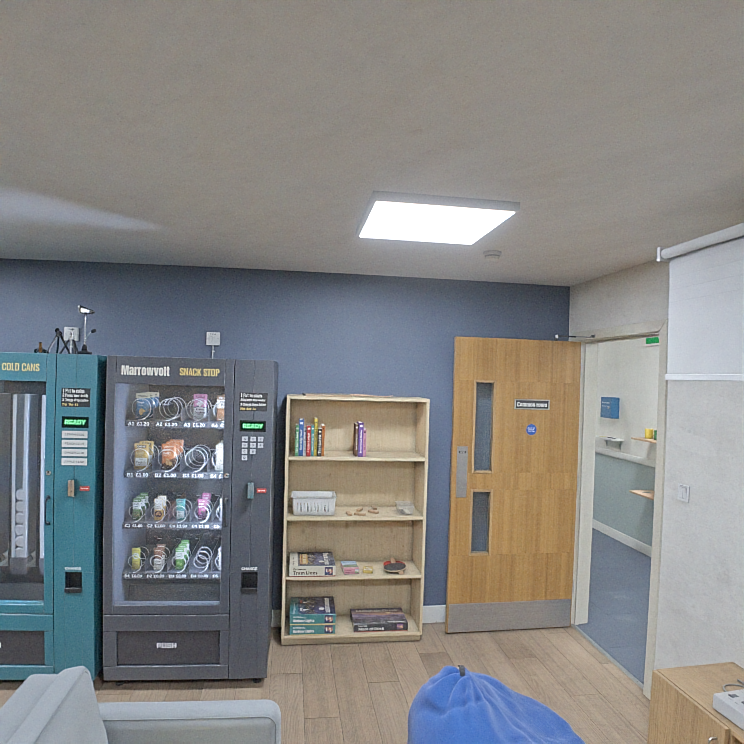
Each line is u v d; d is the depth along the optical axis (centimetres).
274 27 112.3
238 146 174.5
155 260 360.4
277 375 375.8
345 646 358.6
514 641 370.6
